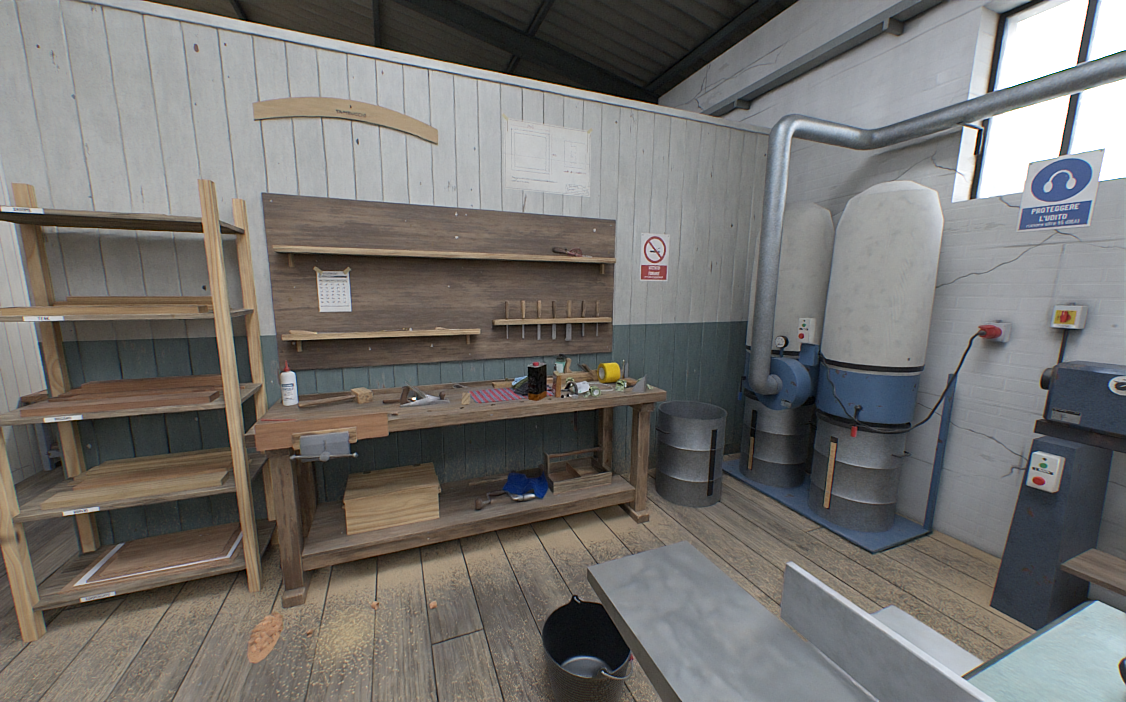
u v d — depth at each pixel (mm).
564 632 1636
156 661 1627
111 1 1838
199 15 1952
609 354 3085
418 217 2436
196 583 2054
